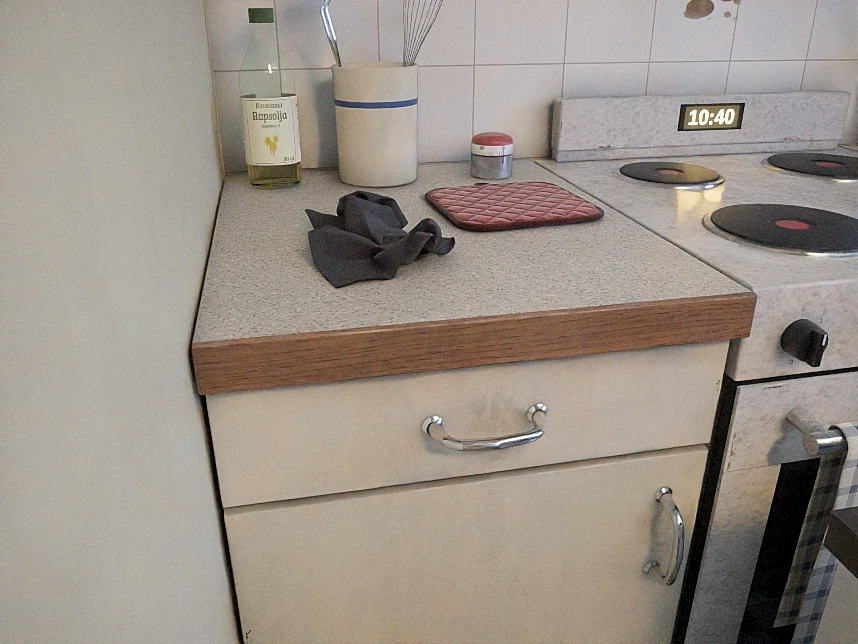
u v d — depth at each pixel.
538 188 0.955
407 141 0.998
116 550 0.297
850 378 0.717
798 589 0.780
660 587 0.801
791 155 1.178
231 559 0.660
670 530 0.767
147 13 0.504
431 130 1.139
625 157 1.184
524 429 0.671
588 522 0.737
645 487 0.734
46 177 0.250
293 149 0.991
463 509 0.694
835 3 1.195
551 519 0.724
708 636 0.837
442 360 0.596
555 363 0.648
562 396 0.665
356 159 0.994
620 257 0.733
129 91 0.415
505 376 0.642
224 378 0.561
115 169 0.361
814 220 0.828
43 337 0.233
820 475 0.713
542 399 0.661
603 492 0.724
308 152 1.112
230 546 0.654
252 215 0.882
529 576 0.750
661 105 1.154
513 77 1.132
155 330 0.431
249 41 1.031
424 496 0.678
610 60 1.154
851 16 1.210
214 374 0.558
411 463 0.659
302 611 0.704
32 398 0.218
